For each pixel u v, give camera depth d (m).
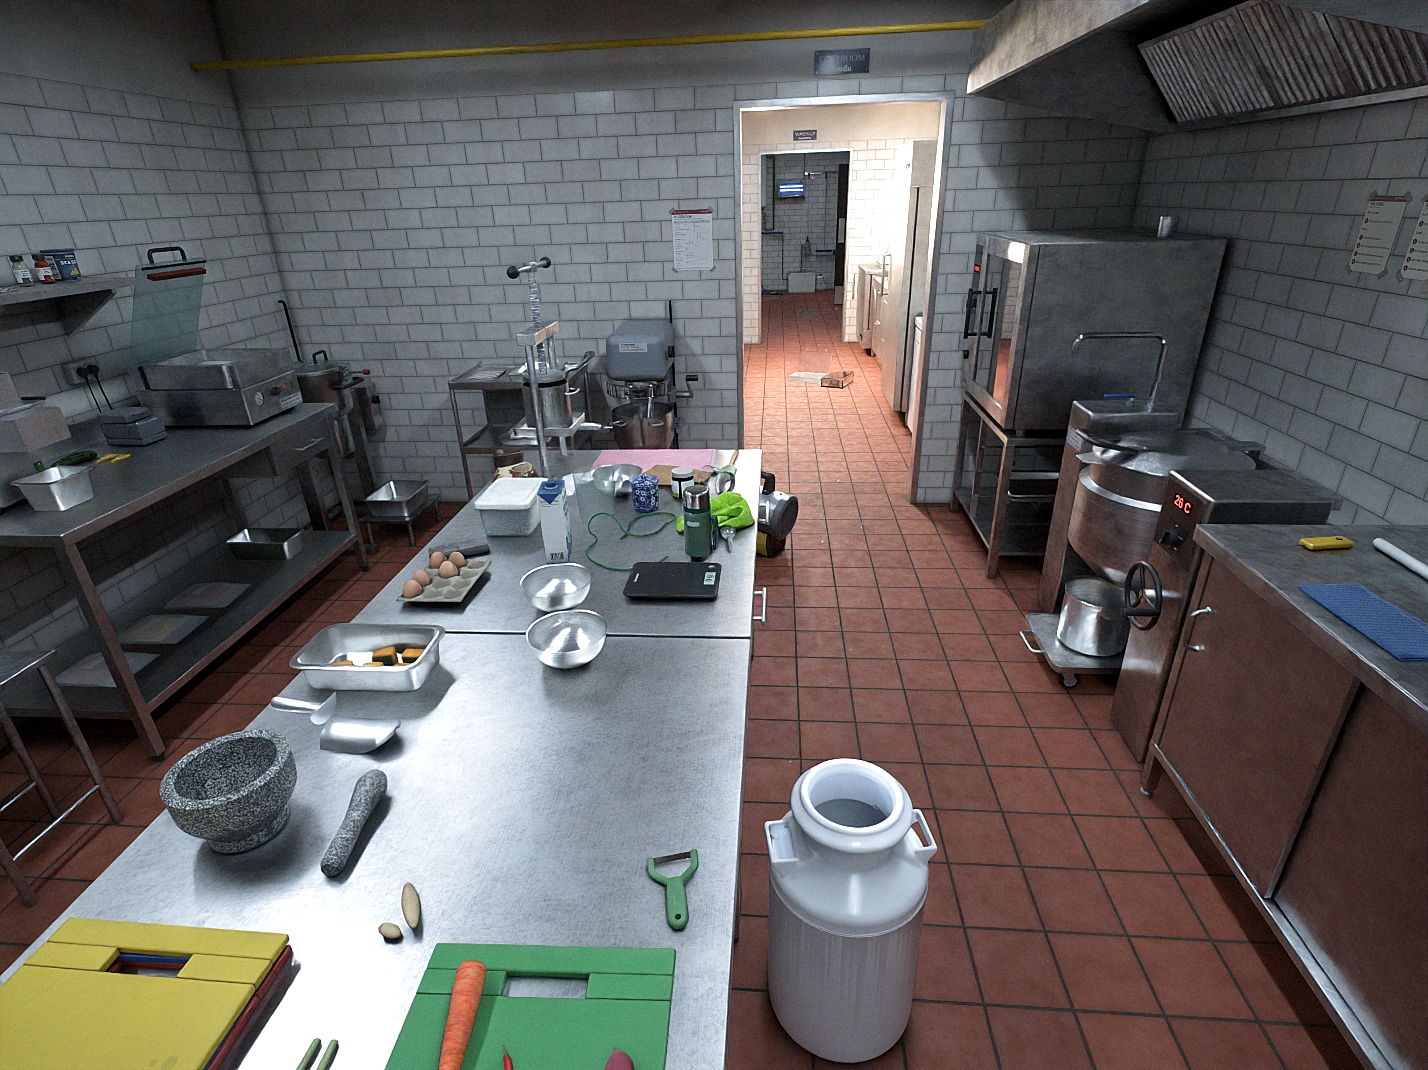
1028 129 3.568
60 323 2.887
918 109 8.007
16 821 2.329
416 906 0.961
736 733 1.274
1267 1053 1.599
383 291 4.161
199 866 1.052
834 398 6.696
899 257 5.491
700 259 3.945
